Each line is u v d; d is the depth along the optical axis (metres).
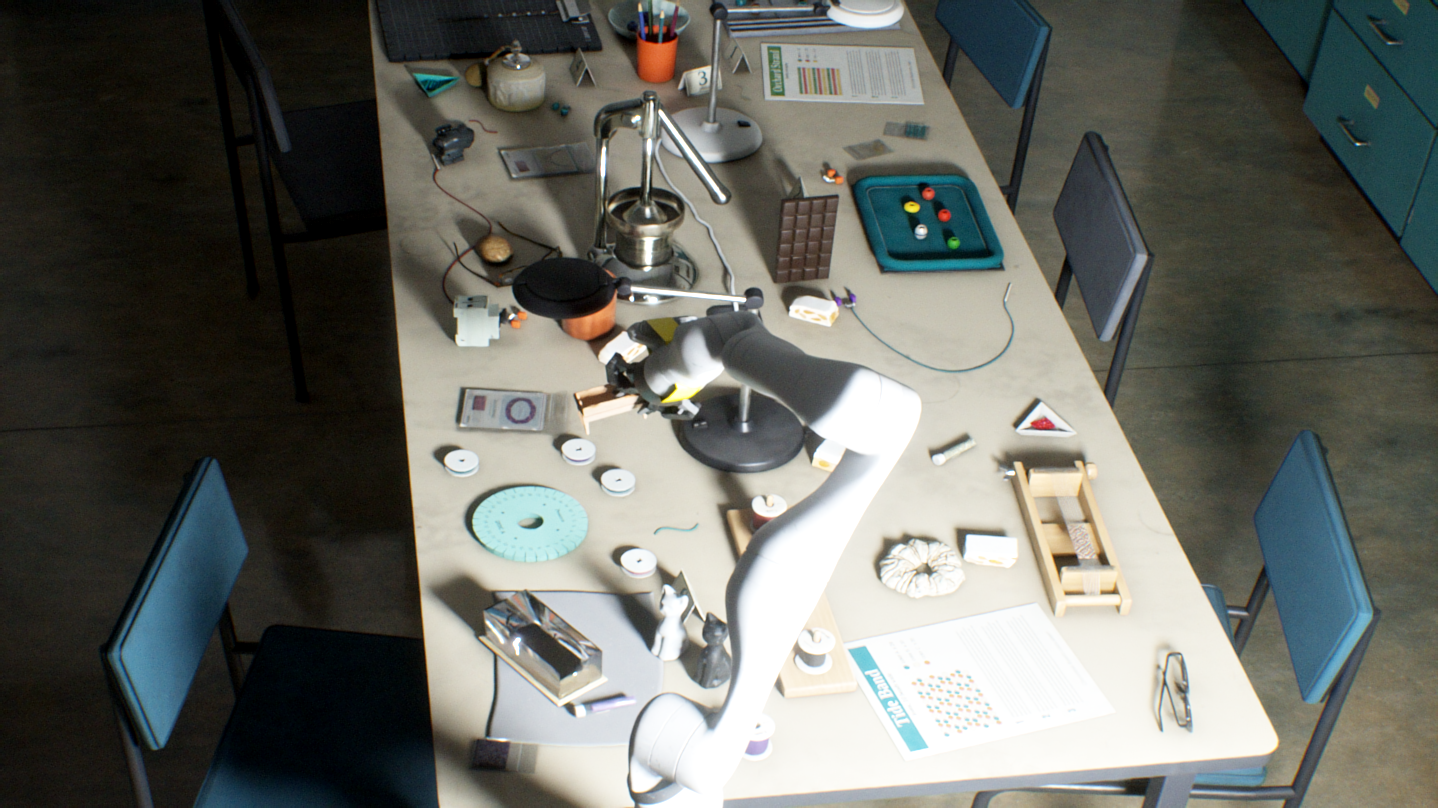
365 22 5.524
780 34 4.092
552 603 2.814
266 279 4.591
